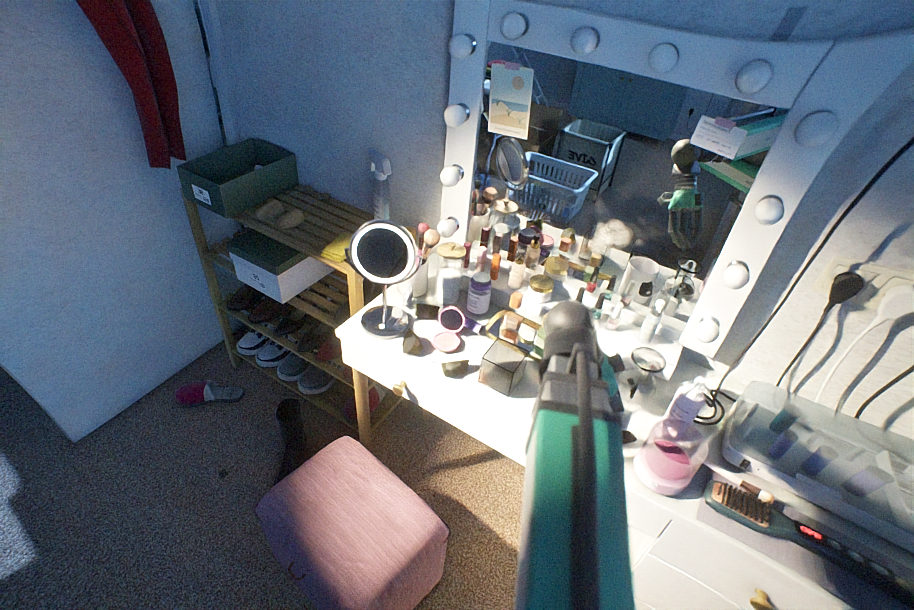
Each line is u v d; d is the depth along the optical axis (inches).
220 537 59.16
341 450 49.87
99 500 61.56
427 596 55.96
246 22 56.20
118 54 50.71
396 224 40.53
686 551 36.19
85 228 57.70
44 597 54.49
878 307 36.13
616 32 34.50
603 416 21.43
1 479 63.88
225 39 59.54
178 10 57.66
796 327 40.13
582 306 28.17
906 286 34.73
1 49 48.52
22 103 50.03
